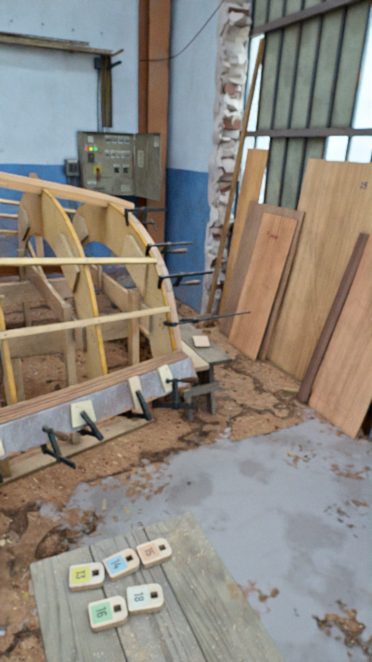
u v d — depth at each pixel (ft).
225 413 10.103
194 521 3.874
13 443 5.589
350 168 9.959
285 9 11.282
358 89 9.551
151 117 15.344
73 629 2.952
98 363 6.853
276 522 7.159
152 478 8.016
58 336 8.490
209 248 14.685
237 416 10.006
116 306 12.891
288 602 5.868
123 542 3.636
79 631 2.941
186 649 2.861
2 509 7.182
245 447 8.964
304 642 5.379
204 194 14.475
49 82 14.609
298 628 5.541
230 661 2.800
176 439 9.126
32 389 10.750
